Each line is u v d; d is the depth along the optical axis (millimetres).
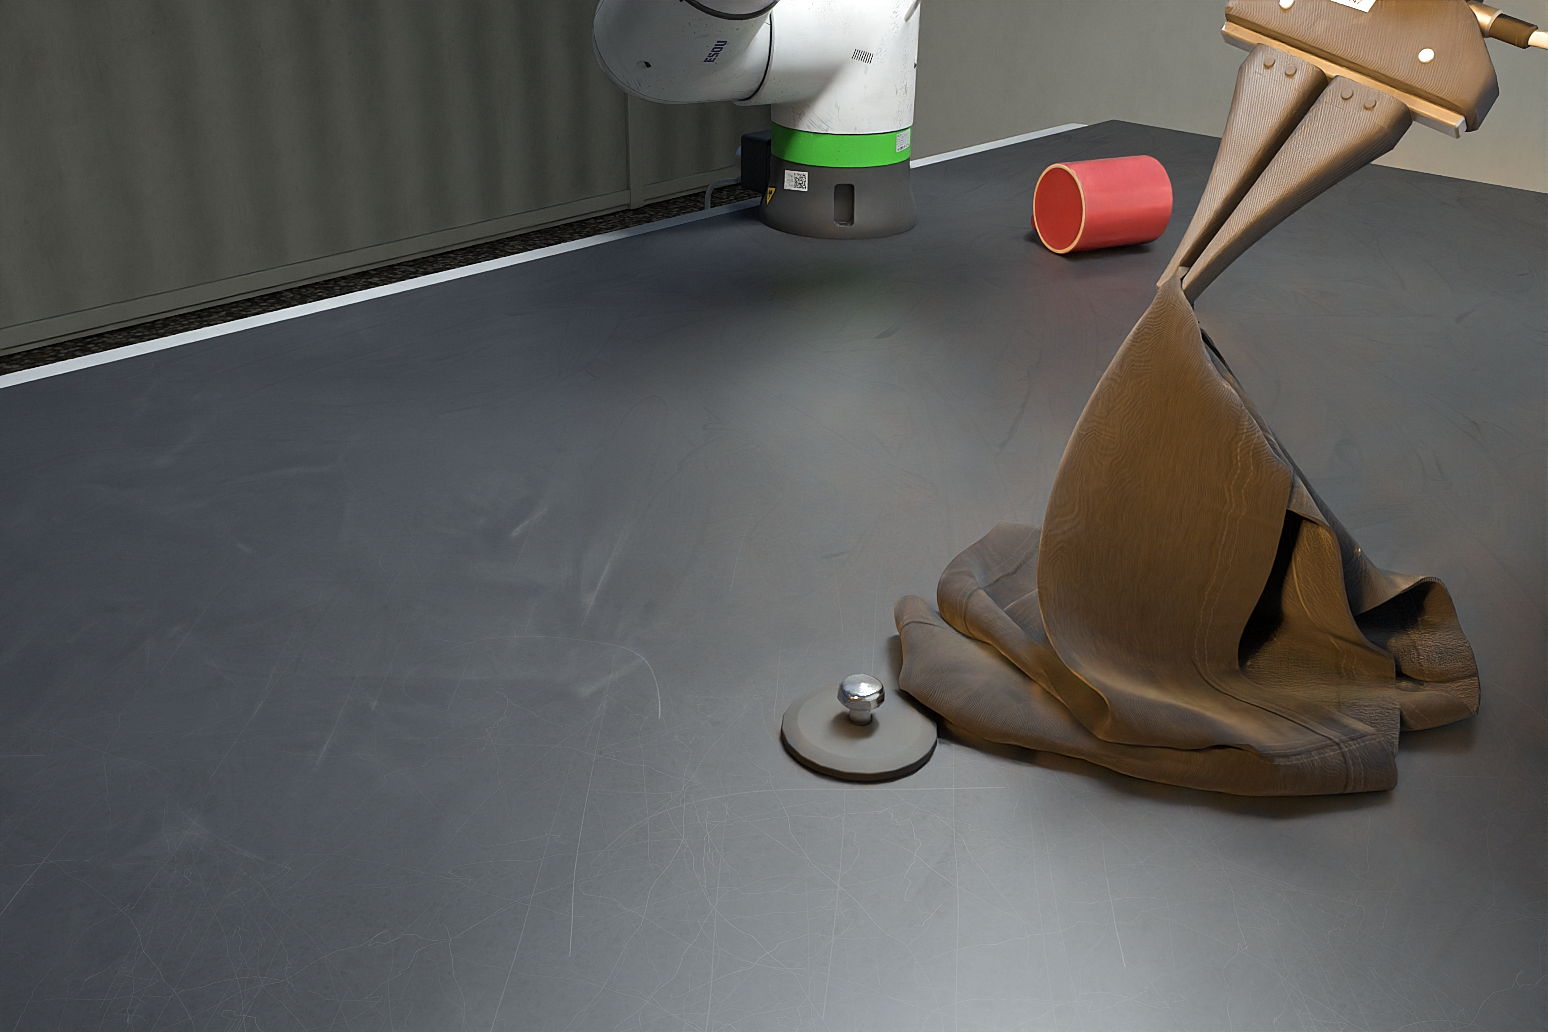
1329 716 592
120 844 536
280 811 555
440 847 538
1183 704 585
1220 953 495
